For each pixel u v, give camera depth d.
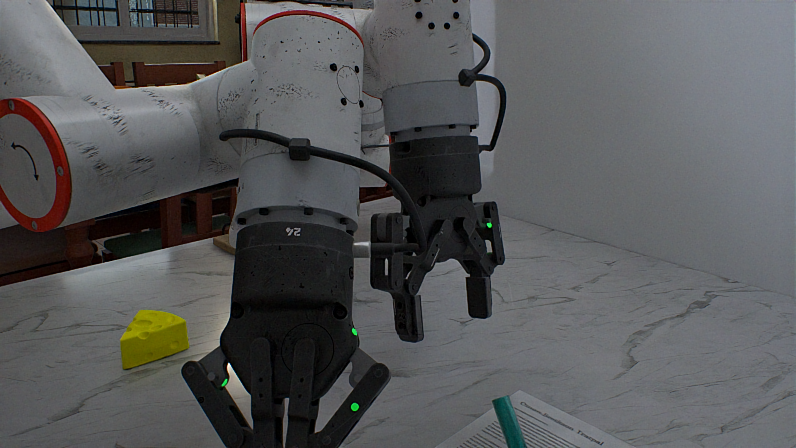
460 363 0.726
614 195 1.134
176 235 1.485
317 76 0.382
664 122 1.043
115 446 0.559
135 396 0.635
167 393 0.643
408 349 0.753
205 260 1.006
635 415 0.638
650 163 1.074
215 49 4.121
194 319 0.806
